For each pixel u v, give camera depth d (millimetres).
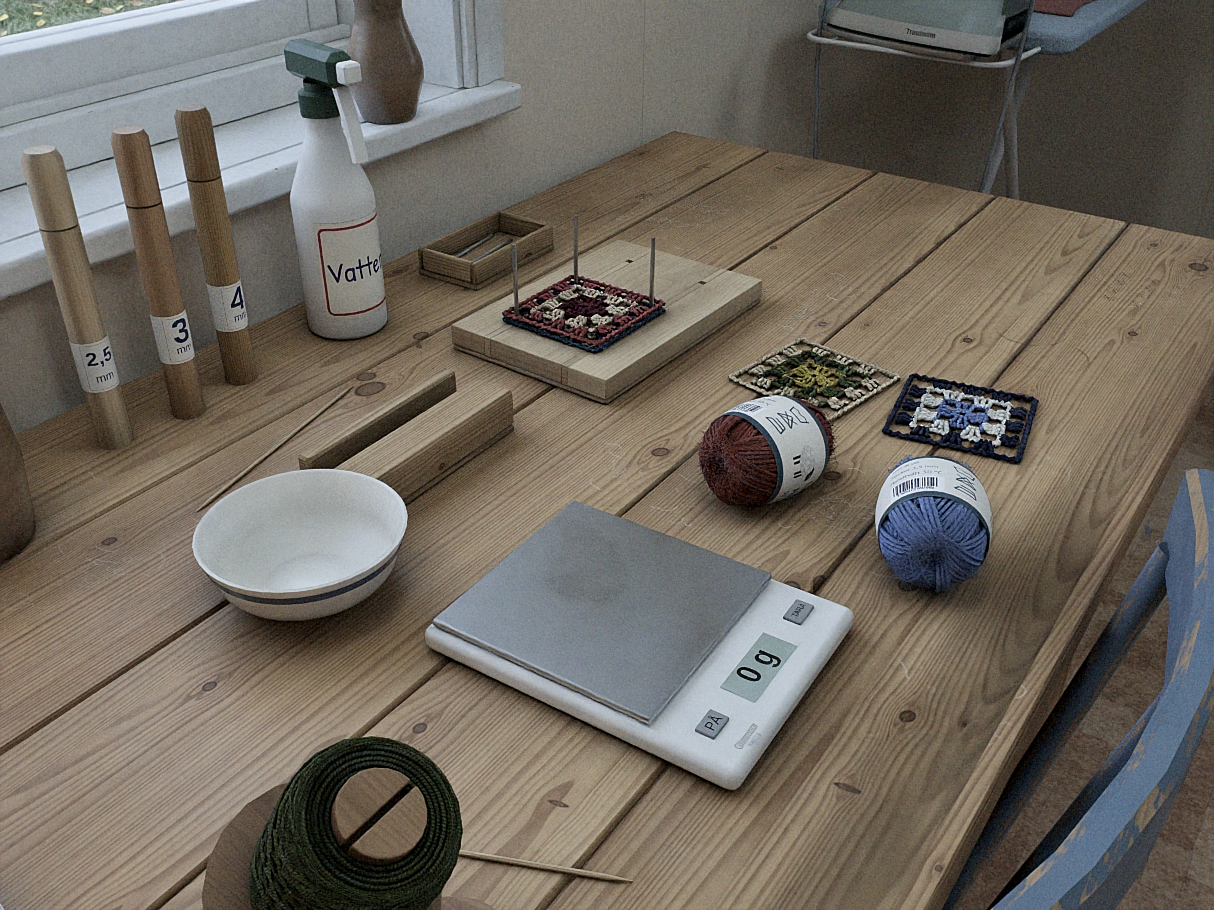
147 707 653
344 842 395
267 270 1091
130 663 684
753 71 1760
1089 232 1265
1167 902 1430
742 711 626
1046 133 2747
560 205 1333
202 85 1086
